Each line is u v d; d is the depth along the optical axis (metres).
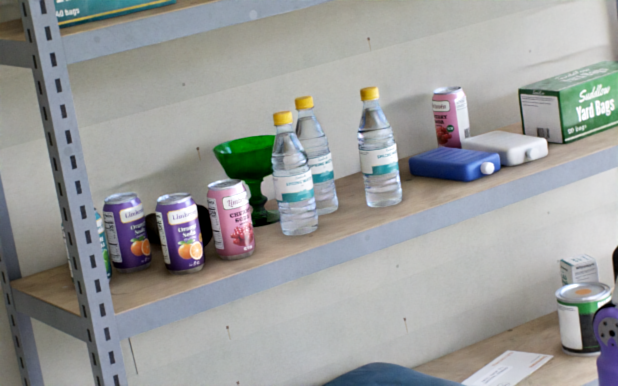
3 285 2.543
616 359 1.992
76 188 2.221
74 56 2.198
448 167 2.739
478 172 2.723
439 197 2.648
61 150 2.201
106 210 2.469
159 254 2.571
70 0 2.269
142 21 2.251
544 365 2.960
